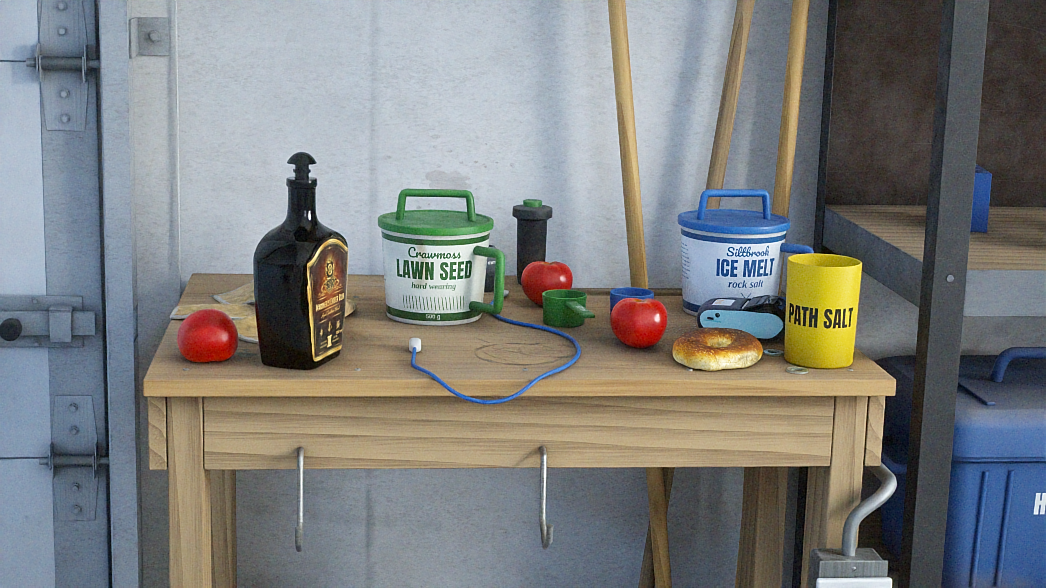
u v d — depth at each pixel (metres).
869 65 2.282
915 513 1.915
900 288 1.975
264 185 2.289
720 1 2.304
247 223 2.297
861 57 2.279
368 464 1.813
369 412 1.802
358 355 1.862
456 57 2.281
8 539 2.298
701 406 1.840
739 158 2.351
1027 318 2.445
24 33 2.161
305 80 2.266
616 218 2.350
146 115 2.253
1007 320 2.443
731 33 2.314
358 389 1.764
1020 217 2.252
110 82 2.150
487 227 2.017
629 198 2.258
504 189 2.325
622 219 2.351
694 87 2.324
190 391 1.746
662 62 2.312
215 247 2.299
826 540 1.889
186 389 1.745
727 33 2.314
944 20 1.829
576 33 2.292
